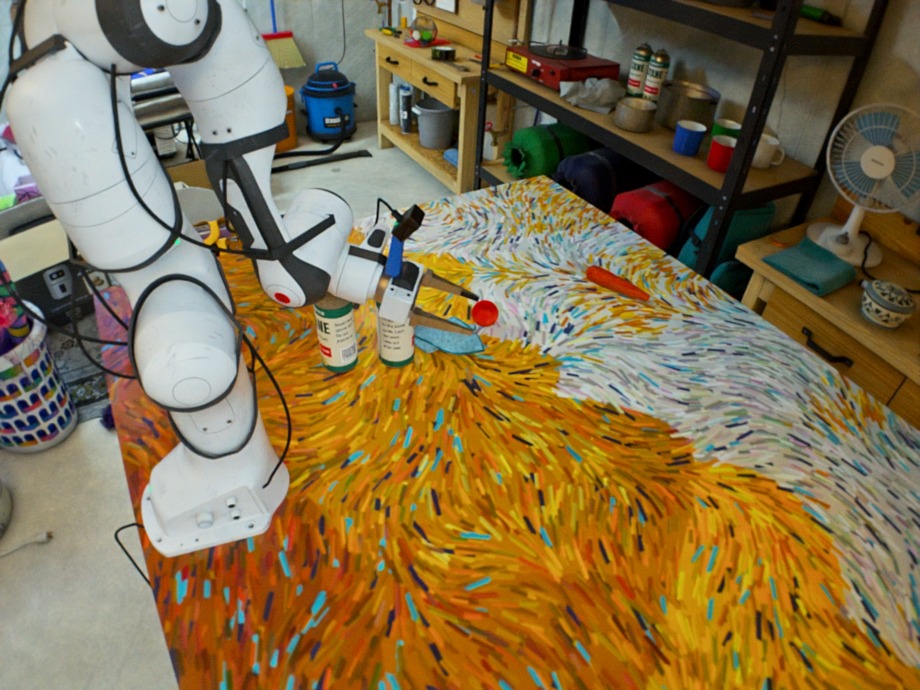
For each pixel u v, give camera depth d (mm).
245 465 753
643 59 1827
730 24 1192
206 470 732
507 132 2660
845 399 1054
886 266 1344
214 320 574
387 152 3664
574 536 815
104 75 451
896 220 1380
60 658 1259
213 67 542
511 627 710
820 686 646
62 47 422
